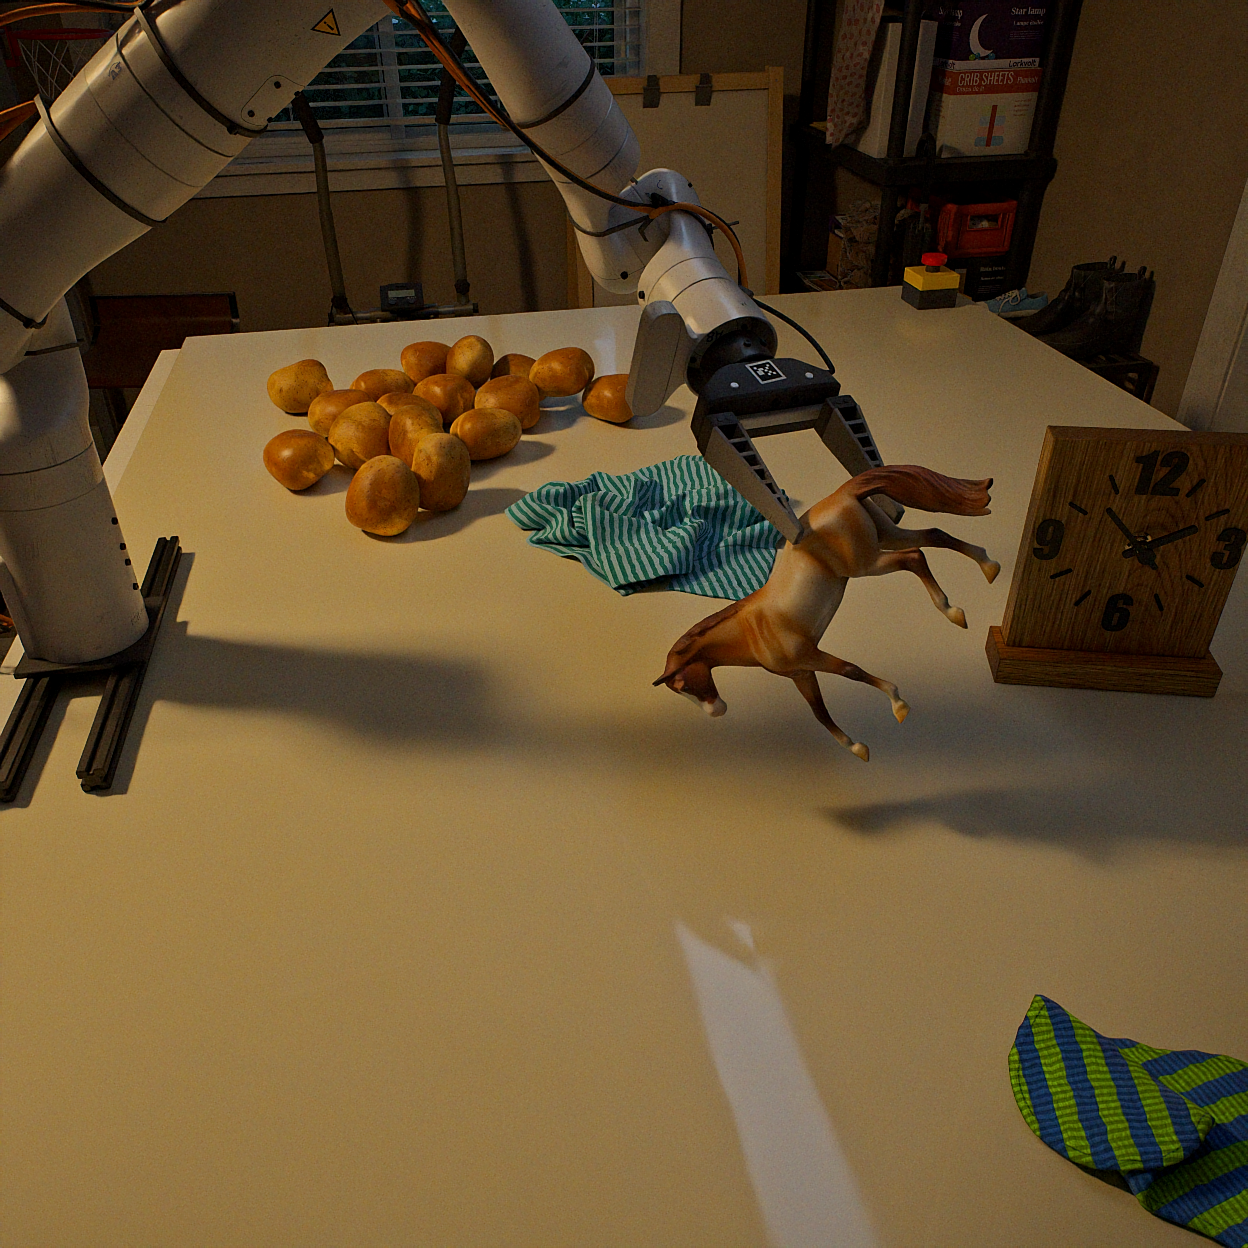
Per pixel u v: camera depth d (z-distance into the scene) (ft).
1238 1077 1.844
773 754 2.614
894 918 2.173
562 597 3.253
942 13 8.578
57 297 2.302
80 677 2.930
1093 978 2.042
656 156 9.768
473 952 2.114
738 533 3.449
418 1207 1.689
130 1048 1.940
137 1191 1.717
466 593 3.280
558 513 3.563
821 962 2.082
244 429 4.417
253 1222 1.673
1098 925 2.151
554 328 5.513
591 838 2.378
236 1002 2.022
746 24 10.127
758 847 2.348
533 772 2.570
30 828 2.429
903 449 4.156
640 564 3.301
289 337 5.445
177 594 3.298
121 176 2.136
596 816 2.438
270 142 10.187
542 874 2.288
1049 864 2.293
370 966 2.089
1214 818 2.406
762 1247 1.631
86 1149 1.778
